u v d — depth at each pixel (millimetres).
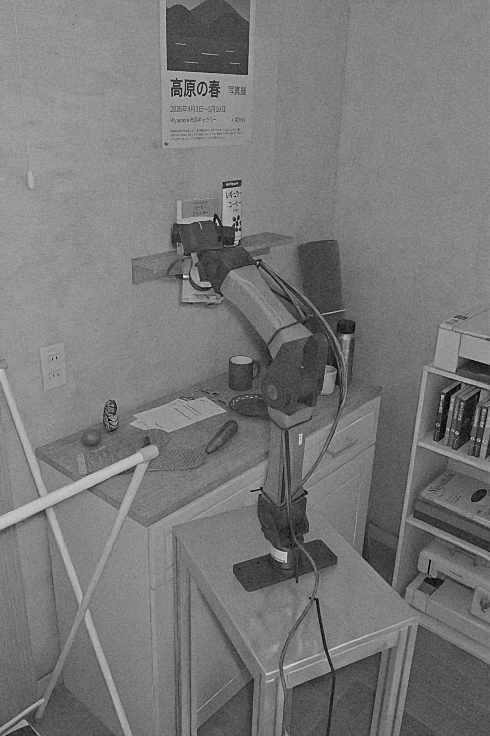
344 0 2164
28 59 1427
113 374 1864
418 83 2112
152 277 1851
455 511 2129
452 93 2049
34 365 1657
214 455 1695
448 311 2260
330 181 2388
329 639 1096
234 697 2017
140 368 1937
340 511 2140
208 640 1755
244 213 2088
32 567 1839
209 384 2107
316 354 1087
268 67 1986
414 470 2163
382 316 2443
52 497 1017
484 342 1858
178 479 1586
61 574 1828
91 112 1578
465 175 2092
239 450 1723
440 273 2241
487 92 1980
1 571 1701
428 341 2343
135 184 1736
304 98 2151
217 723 1933
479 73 1980
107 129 1625
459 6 1966
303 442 1158
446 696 2043
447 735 1918
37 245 1569
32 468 1519
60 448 1706
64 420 1778
